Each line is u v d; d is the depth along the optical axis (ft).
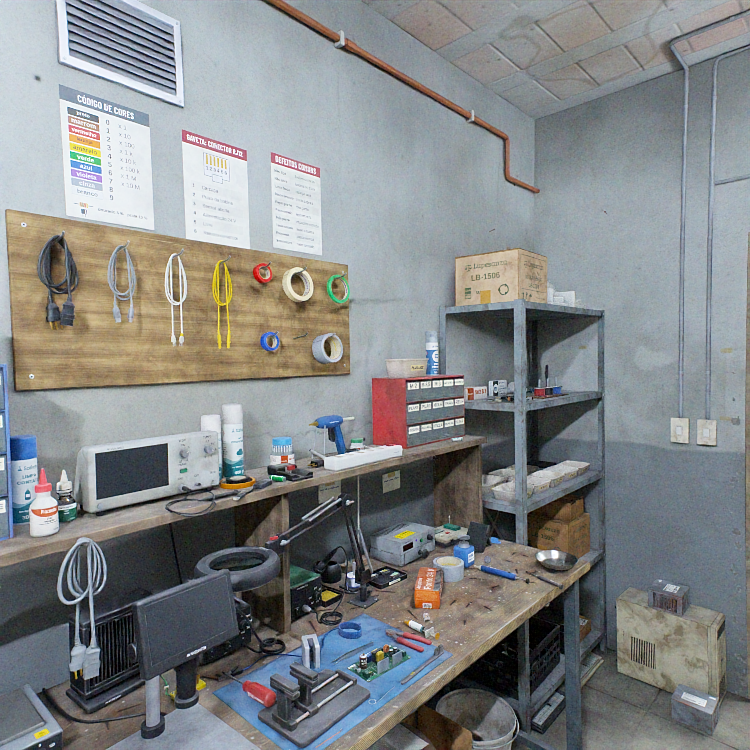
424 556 6.261
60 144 4.243
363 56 6.600
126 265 4.561
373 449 5.615
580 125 9.522
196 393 5.098
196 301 5.030
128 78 4.572
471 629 4.746
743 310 8.043
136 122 4.647
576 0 6.765
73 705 3.858
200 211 5.086
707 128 8.269
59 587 3.265
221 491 4.451
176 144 4.930
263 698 3.663
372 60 6.700
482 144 8.766
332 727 3.540
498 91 8.971
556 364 9.969
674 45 7.823
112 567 4.566
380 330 7.006
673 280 8.634
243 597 5.136
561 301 8.728
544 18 7.093
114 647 3.941
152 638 2.977
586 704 8.080
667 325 8.714
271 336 5.490
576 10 6.956
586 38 7.566
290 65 5.875
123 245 4.541
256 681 4.047
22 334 4.021
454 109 8.042
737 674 8.314
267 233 5.672
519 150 9.679
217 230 5.219
